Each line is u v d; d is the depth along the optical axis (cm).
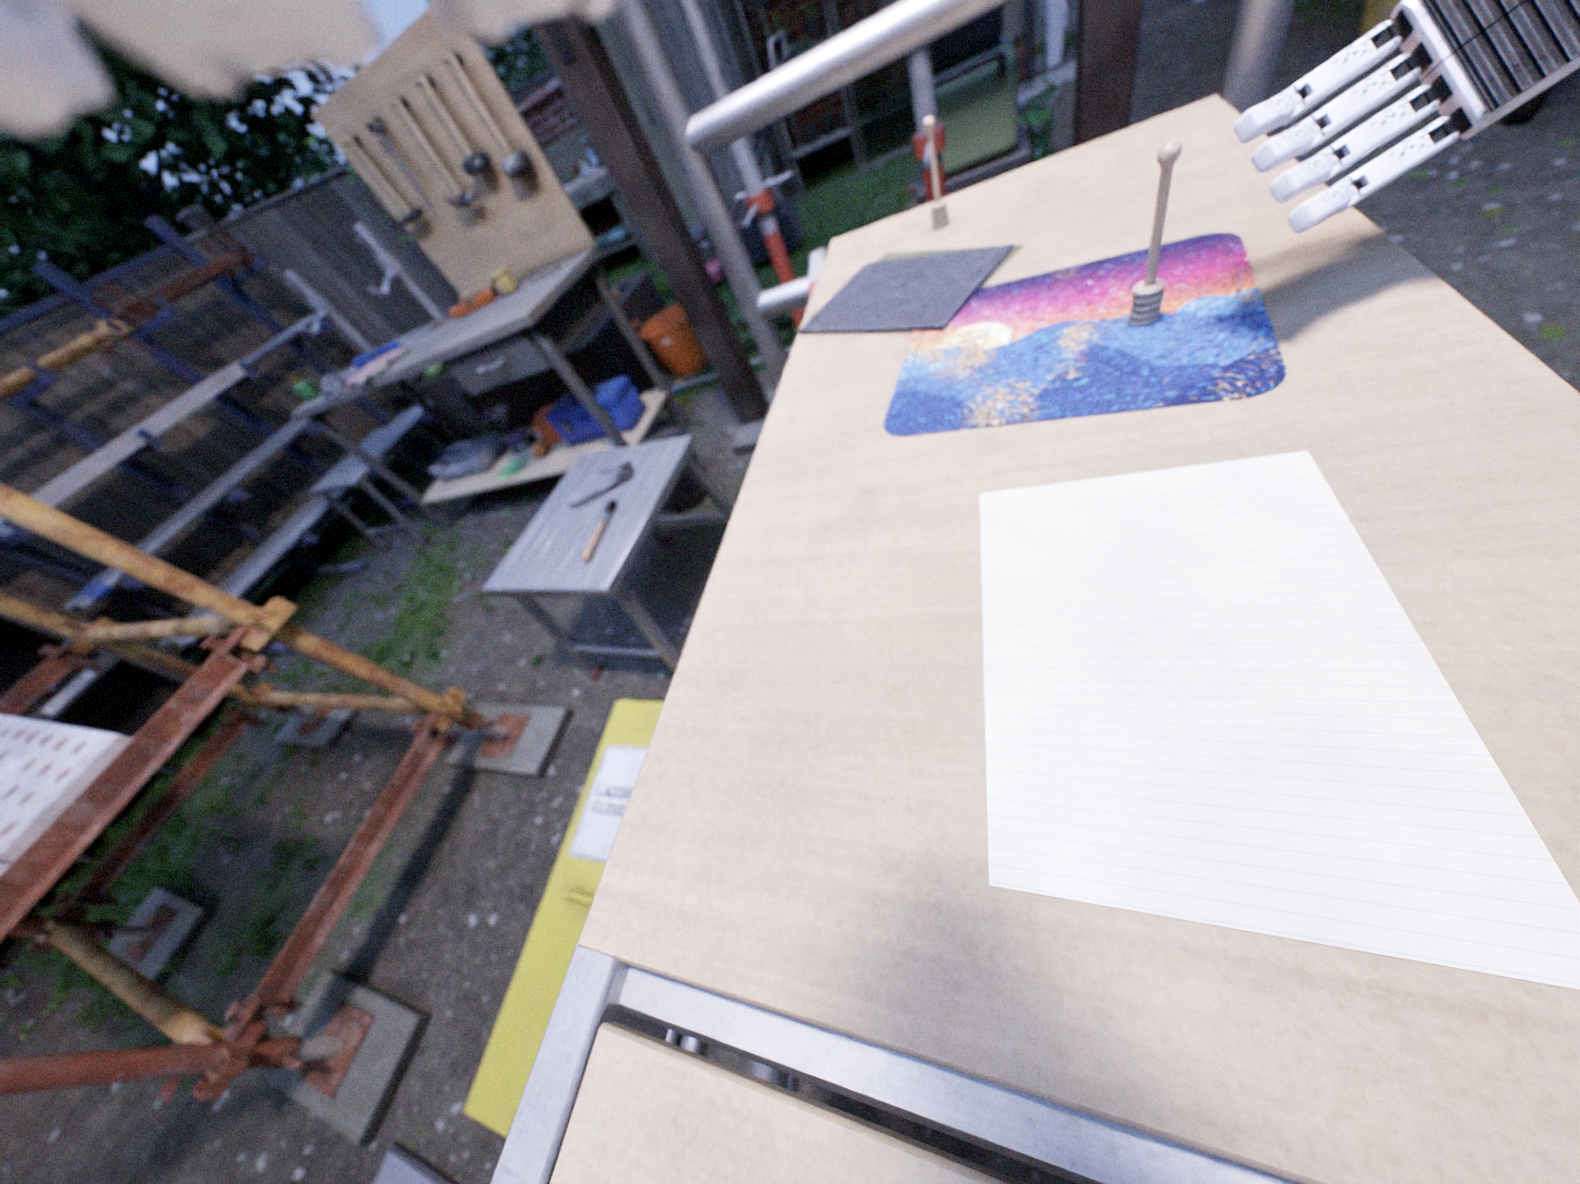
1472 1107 13.6
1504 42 23.9
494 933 130.2
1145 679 23.0
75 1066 88.3
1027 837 21.1
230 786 220.2
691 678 33.5
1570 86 169.8
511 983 118.7
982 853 21.4
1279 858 17.9
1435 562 21.6
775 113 67.8
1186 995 16.8
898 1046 18.7
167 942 169.1
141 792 248.0
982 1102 18.0
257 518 317.8
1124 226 47.2
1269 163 27.2
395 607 266.0
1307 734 19.7
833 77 63.5
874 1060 19.7
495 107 172.7
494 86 168.0
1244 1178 15.1
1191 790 20.0
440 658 219.3
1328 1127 14.3
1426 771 17.8
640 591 194.5
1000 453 35.3
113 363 269.7
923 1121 18.4
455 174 192.4
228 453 307.3
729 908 23.8
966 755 24.0
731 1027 22.1
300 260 345.6
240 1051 105.1
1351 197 27.2
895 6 58.7
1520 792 16.7
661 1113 20.1
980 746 24.0
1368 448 25.7
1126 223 47.4
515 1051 109.9
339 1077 117.8
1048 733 23.2
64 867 86.9
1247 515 25.9
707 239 371.8
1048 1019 17.6
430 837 158.5
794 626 32.9
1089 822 20.6
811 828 24.7
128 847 171.9
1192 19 353.1
